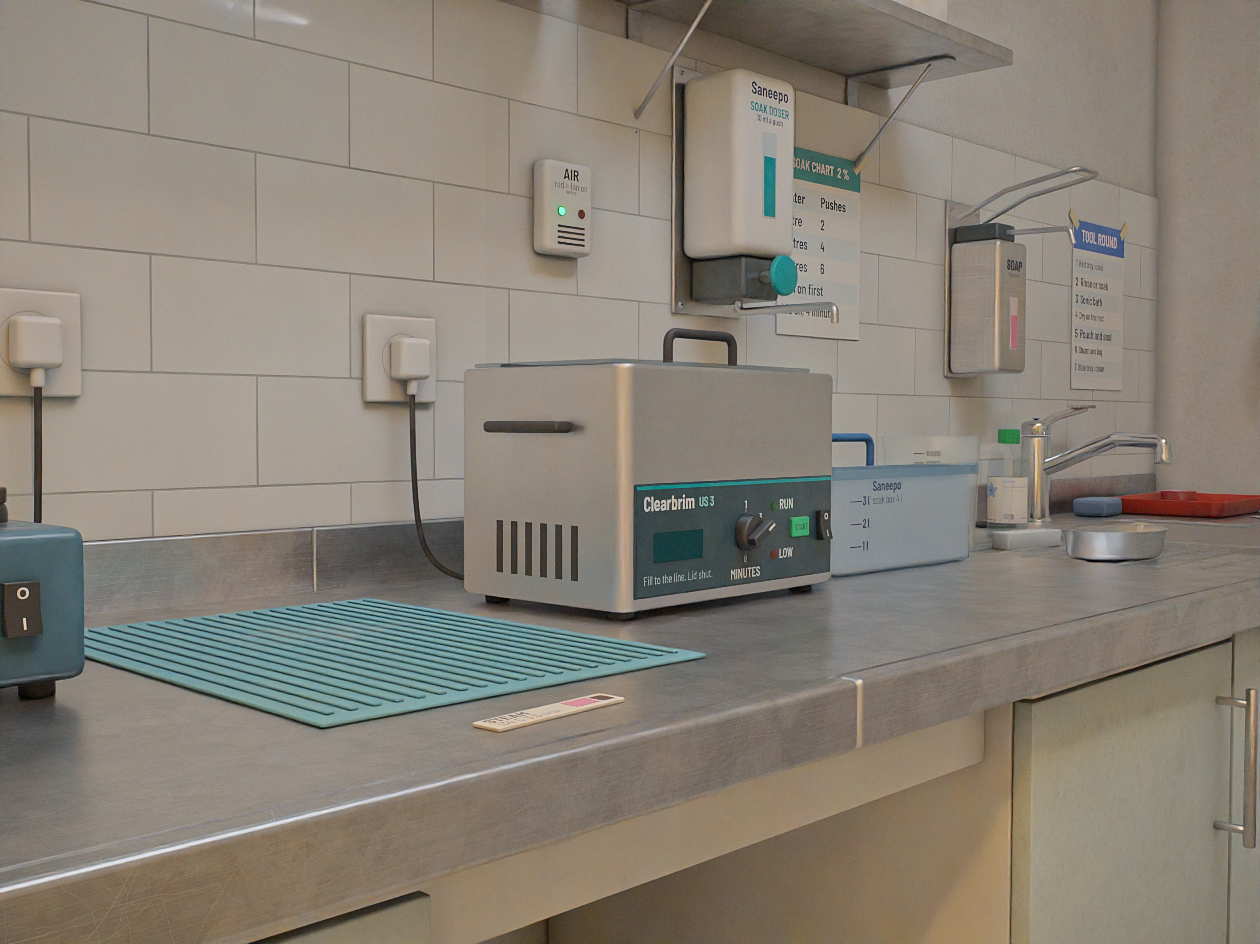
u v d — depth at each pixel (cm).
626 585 105.6
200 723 70.4
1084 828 114.9
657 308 158.6
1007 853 109.3
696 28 163.4
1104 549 158.0
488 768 61.6
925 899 114.8
